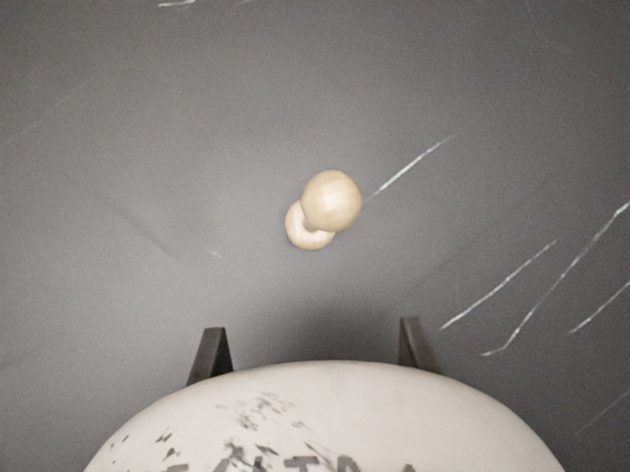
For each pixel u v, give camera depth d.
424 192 0.193
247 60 0.190
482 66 0.196
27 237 0.184
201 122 0.189
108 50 0.187
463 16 0.196
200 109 0.189
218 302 0.187
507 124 0.196
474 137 0.195
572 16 0.198
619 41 0.199
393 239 0.192
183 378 0.186
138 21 0.188
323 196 0.080
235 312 0.188
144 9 0.188
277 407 0.052
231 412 0.053
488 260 0.194
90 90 0.187
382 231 0.192
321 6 0.192
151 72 0.188
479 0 0.196
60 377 0.183
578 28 0.198
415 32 0.194
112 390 0.184
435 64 0.194
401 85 0.194
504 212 0.195
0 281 0.183
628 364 0.196
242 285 0.188
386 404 0.053
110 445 0.059
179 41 0.189
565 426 0.194
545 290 0.195
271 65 0.191
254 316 0.188
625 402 0.196
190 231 0.187
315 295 0.190
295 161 0.190
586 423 0.195
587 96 0.198
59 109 0.186
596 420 0.195
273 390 0.055
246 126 0.190
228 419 0.052
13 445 0.182
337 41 0.192
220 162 0.189
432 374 0.062
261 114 0.190
